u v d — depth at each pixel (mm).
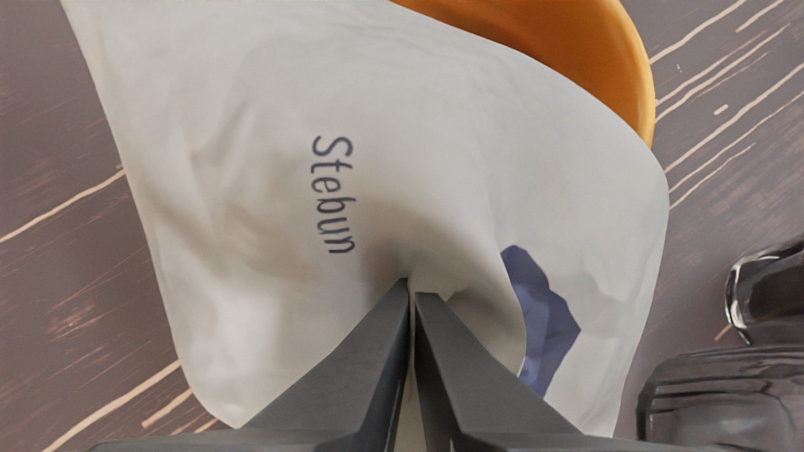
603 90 182
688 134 312
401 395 110
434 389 90
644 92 160
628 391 256
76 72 291
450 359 87
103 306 248
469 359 87
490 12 209
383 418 89
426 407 102
